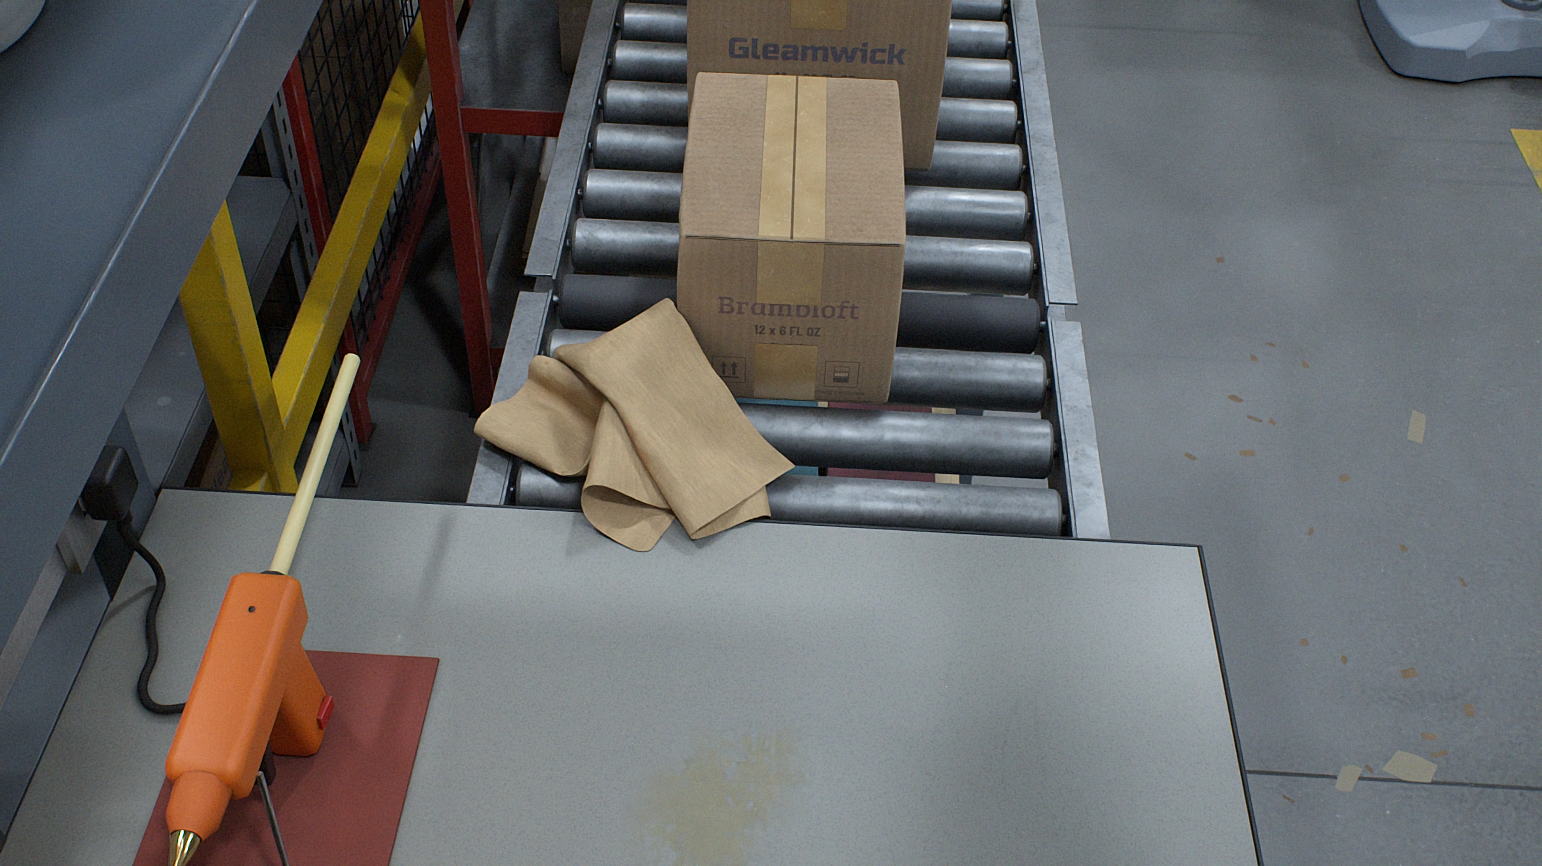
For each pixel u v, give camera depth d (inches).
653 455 45.04
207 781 32.41
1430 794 80.49
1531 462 97.81
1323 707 84.21
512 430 47.38
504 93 83.85
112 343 18.12
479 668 41.61
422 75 87.85
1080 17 134.55
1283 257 111.76
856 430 48.87
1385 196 117.31
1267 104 125.73
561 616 42.92
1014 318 53.02
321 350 71.98
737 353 48.18
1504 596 90.04
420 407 98.58
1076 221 114.09
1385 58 130.27
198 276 58.48
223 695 33.70
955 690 41.52
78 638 59.07
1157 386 101.81
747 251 45.50
